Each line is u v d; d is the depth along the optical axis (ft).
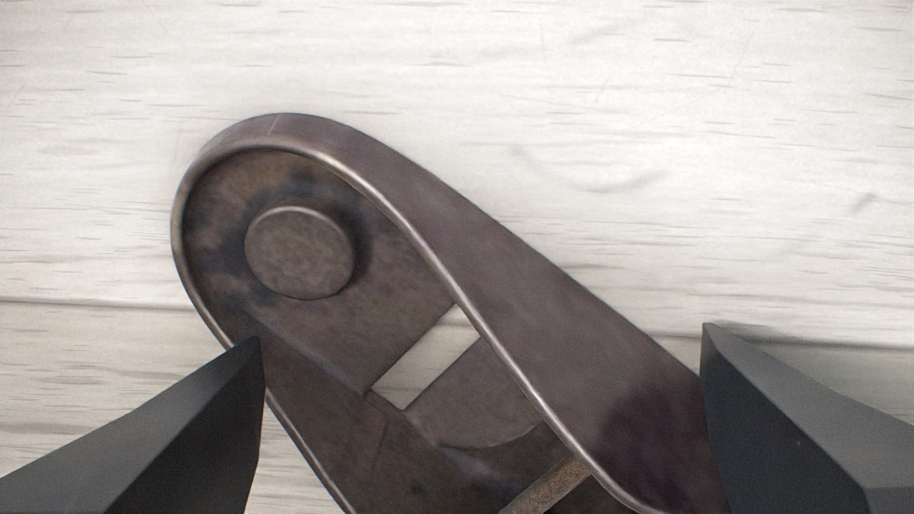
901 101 0.745
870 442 0.639
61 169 0.845
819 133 0.764
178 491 0.676
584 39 0.753
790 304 0.827
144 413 0.700
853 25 0.726
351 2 0.759
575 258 0.831
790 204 0.791
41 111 0.824
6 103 0.824
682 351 0.857
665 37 0.746
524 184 0.808
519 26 0.754
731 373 0.753
